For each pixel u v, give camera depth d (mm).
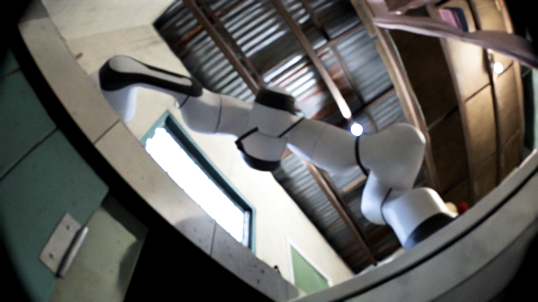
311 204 3186
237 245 384
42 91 197
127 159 270
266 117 600
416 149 464
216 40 2022
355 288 176
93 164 246
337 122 2763
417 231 357
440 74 2279
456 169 2914
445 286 131
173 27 2121
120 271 213
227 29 2212
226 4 2102
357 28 2230
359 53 2470
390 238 3763
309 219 3303
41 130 180
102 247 210
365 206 578
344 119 2681
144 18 1660
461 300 240
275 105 590
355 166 563
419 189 421
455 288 125
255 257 410
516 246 116
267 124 602
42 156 171
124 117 547
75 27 868
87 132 227
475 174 2992
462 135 2655
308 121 651
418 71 2274
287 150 2834
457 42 2084
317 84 2549
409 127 483
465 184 3069
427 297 134
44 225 144
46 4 506
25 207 132
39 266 120
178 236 299
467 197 3212
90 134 230
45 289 113
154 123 1372
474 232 144
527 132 2889
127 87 485
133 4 1233
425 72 2276
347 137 584
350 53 2454
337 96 2302
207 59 2321
